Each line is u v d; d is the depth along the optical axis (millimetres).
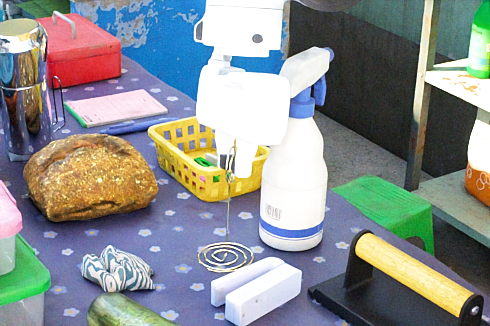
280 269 1073
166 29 2338
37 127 1354
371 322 1025
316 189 1141
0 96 1335
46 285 960
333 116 3480
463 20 2812
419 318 1034
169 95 1624
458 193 2639
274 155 1138
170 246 1174
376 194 2405
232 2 1042
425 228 2354
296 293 1082
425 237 2363
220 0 1049
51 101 1584
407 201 2374
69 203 1189
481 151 2542
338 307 1044
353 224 1241
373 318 1032
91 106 1555
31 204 1257
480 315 969
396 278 1019
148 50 2333
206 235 1202
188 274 1118
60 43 1648
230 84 1068
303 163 1127
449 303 960
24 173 1261
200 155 1404
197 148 1418
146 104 1570
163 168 1364
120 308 963
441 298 968
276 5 1058
